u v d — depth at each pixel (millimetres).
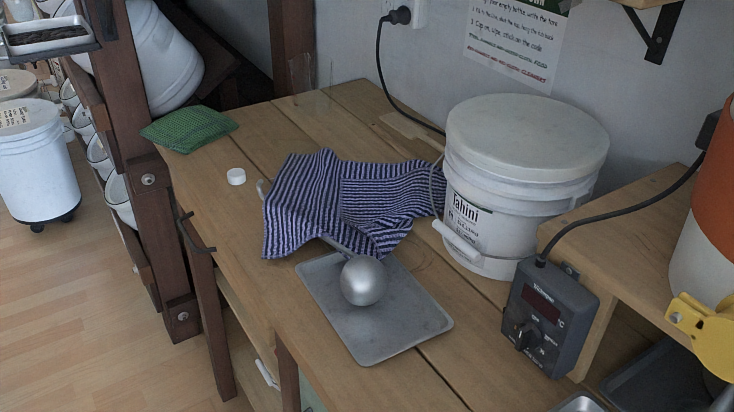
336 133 1104
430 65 1112
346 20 1332
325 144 1068
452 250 803
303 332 693
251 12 1824
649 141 758
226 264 917
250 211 891
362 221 866
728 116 436
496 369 655
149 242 1507
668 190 557
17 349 1732
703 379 644
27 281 1972
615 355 676
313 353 667
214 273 1324
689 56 678
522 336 596
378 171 990
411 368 653
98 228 2219
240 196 923
